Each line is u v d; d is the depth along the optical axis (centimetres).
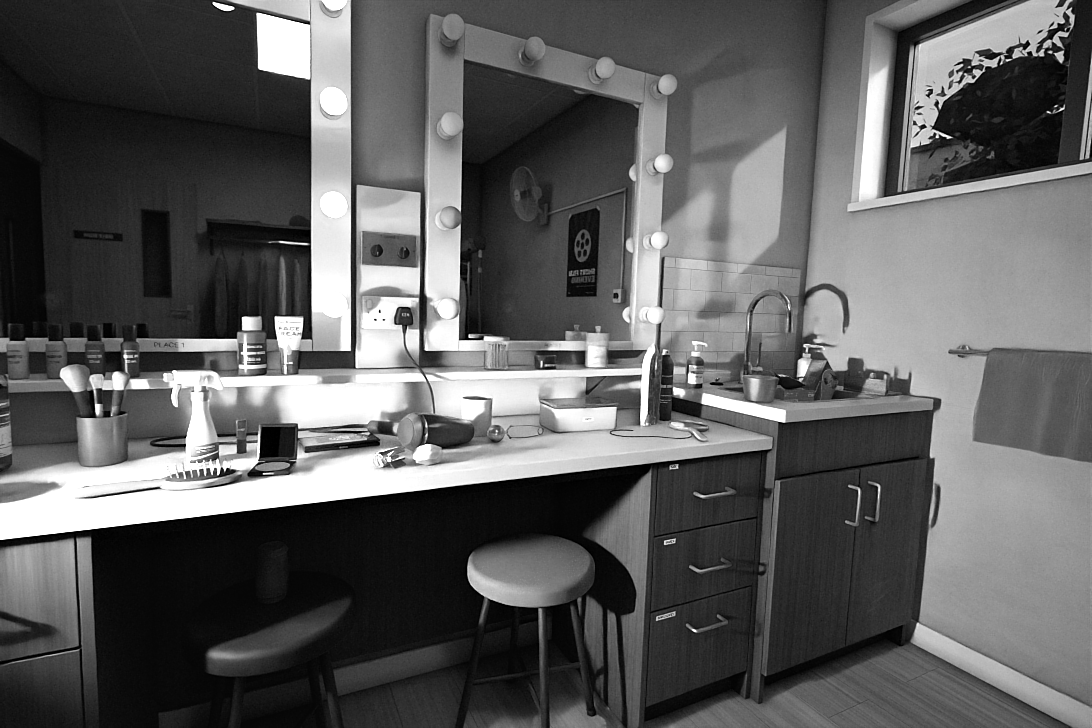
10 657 83.5
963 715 155.5
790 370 226.1
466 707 140.2
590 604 162.5
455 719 148.0
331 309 133.7
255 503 94.8
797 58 212.6
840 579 166.2
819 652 165.0
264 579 114.9
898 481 174.9
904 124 206.2
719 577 149.8
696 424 160.3
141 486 92.1
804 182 220.7
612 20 175.2
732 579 152.1
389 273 148.8
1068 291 152.5
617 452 128.9
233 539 137.7
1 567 82.0
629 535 144.3
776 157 212.6
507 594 127.0
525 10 162.0
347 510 149.6
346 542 150.2
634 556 142.5
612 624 152.1
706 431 155.8
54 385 110.1
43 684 85.6
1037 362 151.8
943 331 180.8
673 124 189.5
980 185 169.2
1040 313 158.1
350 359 149.2
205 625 107.5
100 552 91.2
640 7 179.3
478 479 113.0
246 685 145.3
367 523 152.3
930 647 184.5
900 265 192.9
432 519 160.7
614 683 151.5
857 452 166.9
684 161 193.1
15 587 83.0
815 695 161.9
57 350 112.1
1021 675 162.1
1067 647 153.6
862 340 205.6
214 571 136.5
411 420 119.8
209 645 101.4
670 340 196.7
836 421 161.1
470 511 165.8
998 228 166.9
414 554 159.2
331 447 122.5
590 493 161.7
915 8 191.2
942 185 194.2
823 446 159.5
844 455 164.3
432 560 161.9
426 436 119.8
